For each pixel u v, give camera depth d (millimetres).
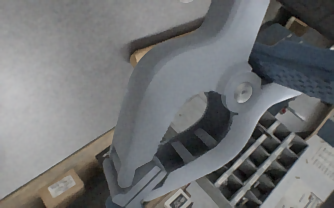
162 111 103
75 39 279
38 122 330
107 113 439
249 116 129
